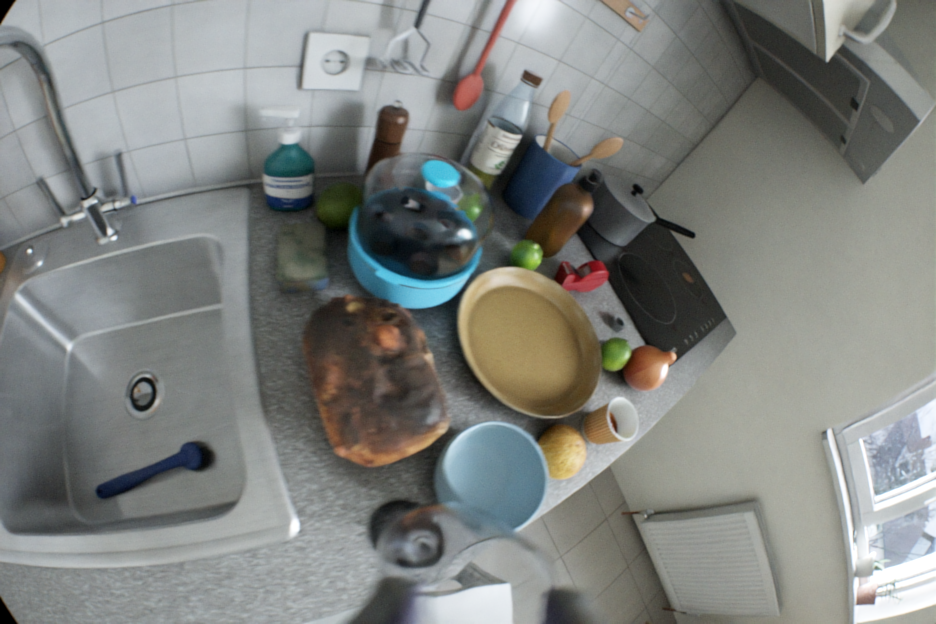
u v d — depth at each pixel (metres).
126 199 0.234
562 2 0.327
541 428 0.393
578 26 0.375
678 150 0.824
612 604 1.004
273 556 0.200
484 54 0.363
